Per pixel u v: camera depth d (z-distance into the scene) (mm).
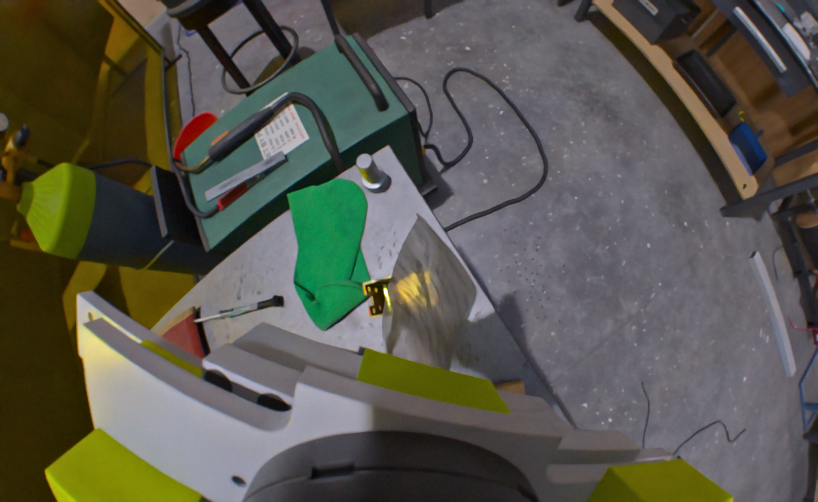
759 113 1222
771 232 1302
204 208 519
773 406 1170
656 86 1349
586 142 1263
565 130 1263
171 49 1223
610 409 1125
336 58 579
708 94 1169
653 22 1069
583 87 1304
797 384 1200
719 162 1321
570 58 1325
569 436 65
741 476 1102
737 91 1286
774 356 1208
